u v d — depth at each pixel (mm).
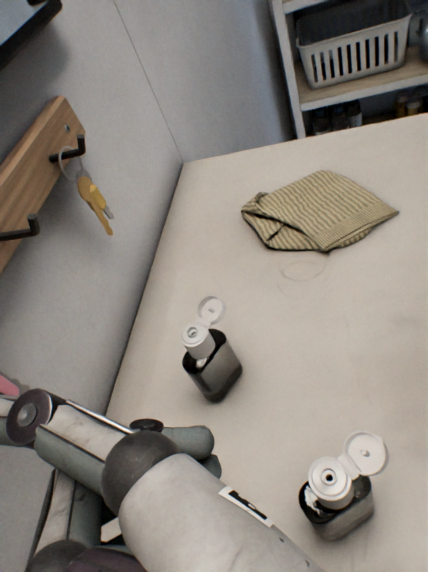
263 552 82
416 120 522
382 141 518
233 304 430
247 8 1245
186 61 703
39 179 321
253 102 1204
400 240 412
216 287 453
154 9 597
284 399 347
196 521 86
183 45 696
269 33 1615
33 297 326
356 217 438
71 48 402
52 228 354
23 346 312
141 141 522
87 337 385
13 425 124
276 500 300
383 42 1403
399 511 272
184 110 674
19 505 296
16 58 332
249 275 448
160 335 435
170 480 96
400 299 370
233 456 330
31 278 326
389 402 318
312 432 322
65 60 391
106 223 370
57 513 112
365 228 427
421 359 331
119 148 470
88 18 434
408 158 483
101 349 404
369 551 264
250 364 378
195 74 741
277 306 410
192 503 90
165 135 593
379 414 315
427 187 445
